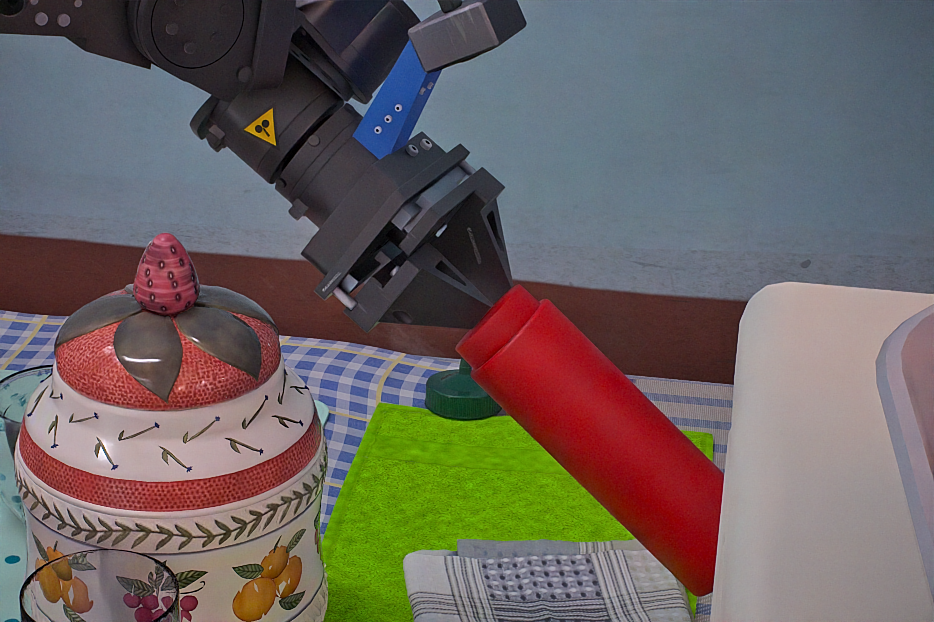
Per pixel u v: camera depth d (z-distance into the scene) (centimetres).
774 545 22.1
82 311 116.3
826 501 22.9
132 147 169.5
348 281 103.8
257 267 172.5
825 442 24.0
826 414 24.7
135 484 111.4
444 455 149.7
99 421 112.4
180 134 168.4
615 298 169.2
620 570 133.2
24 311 177.4
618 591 131.7
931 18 155.8
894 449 19.3
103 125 169.0
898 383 20.2
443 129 165.0
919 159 160.6
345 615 131.4
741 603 21.4
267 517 114.2
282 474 114.5
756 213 164.3
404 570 131.5
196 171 169.6
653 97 161.5
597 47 160.4
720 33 158.6
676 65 160.1
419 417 154.6
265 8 100.0
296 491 115.5
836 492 23.0
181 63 99.3
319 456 118.3
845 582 21.4
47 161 171.1
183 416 111.8
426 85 103.2
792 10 157.0
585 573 132.8
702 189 164.1
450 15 99.5
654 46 159.7
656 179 164.3
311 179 104.5
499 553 135.2
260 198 169.8
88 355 112.8
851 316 27.0
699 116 161.6
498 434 152.7
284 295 173.3
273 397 115.6
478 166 166.0
